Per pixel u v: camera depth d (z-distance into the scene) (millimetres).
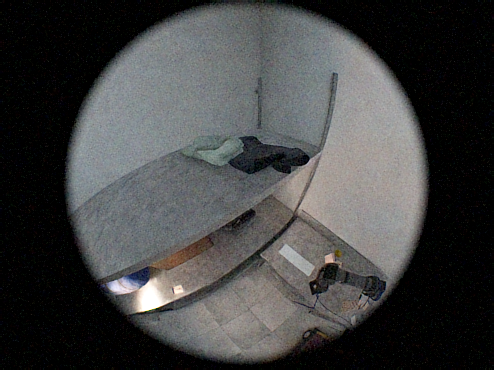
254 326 540
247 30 270
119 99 180
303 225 809
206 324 520
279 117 649
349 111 300
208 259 581
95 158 193
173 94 351
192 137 546
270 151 403
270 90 581
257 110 721
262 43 368
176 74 296
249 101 638
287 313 636
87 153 146
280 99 568
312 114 466
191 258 561
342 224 542
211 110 528
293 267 555
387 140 197
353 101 259
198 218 191
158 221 176
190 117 477
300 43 241
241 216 655
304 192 679
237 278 1063
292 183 820
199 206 214
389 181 234
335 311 226
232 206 215
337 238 582
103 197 210
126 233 136
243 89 559
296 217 929
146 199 223
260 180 279
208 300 793
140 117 303
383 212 279
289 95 506
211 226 186
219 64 377
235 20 190
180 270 491
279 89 530
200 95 439
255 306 759
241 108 636
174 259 455
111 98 146
